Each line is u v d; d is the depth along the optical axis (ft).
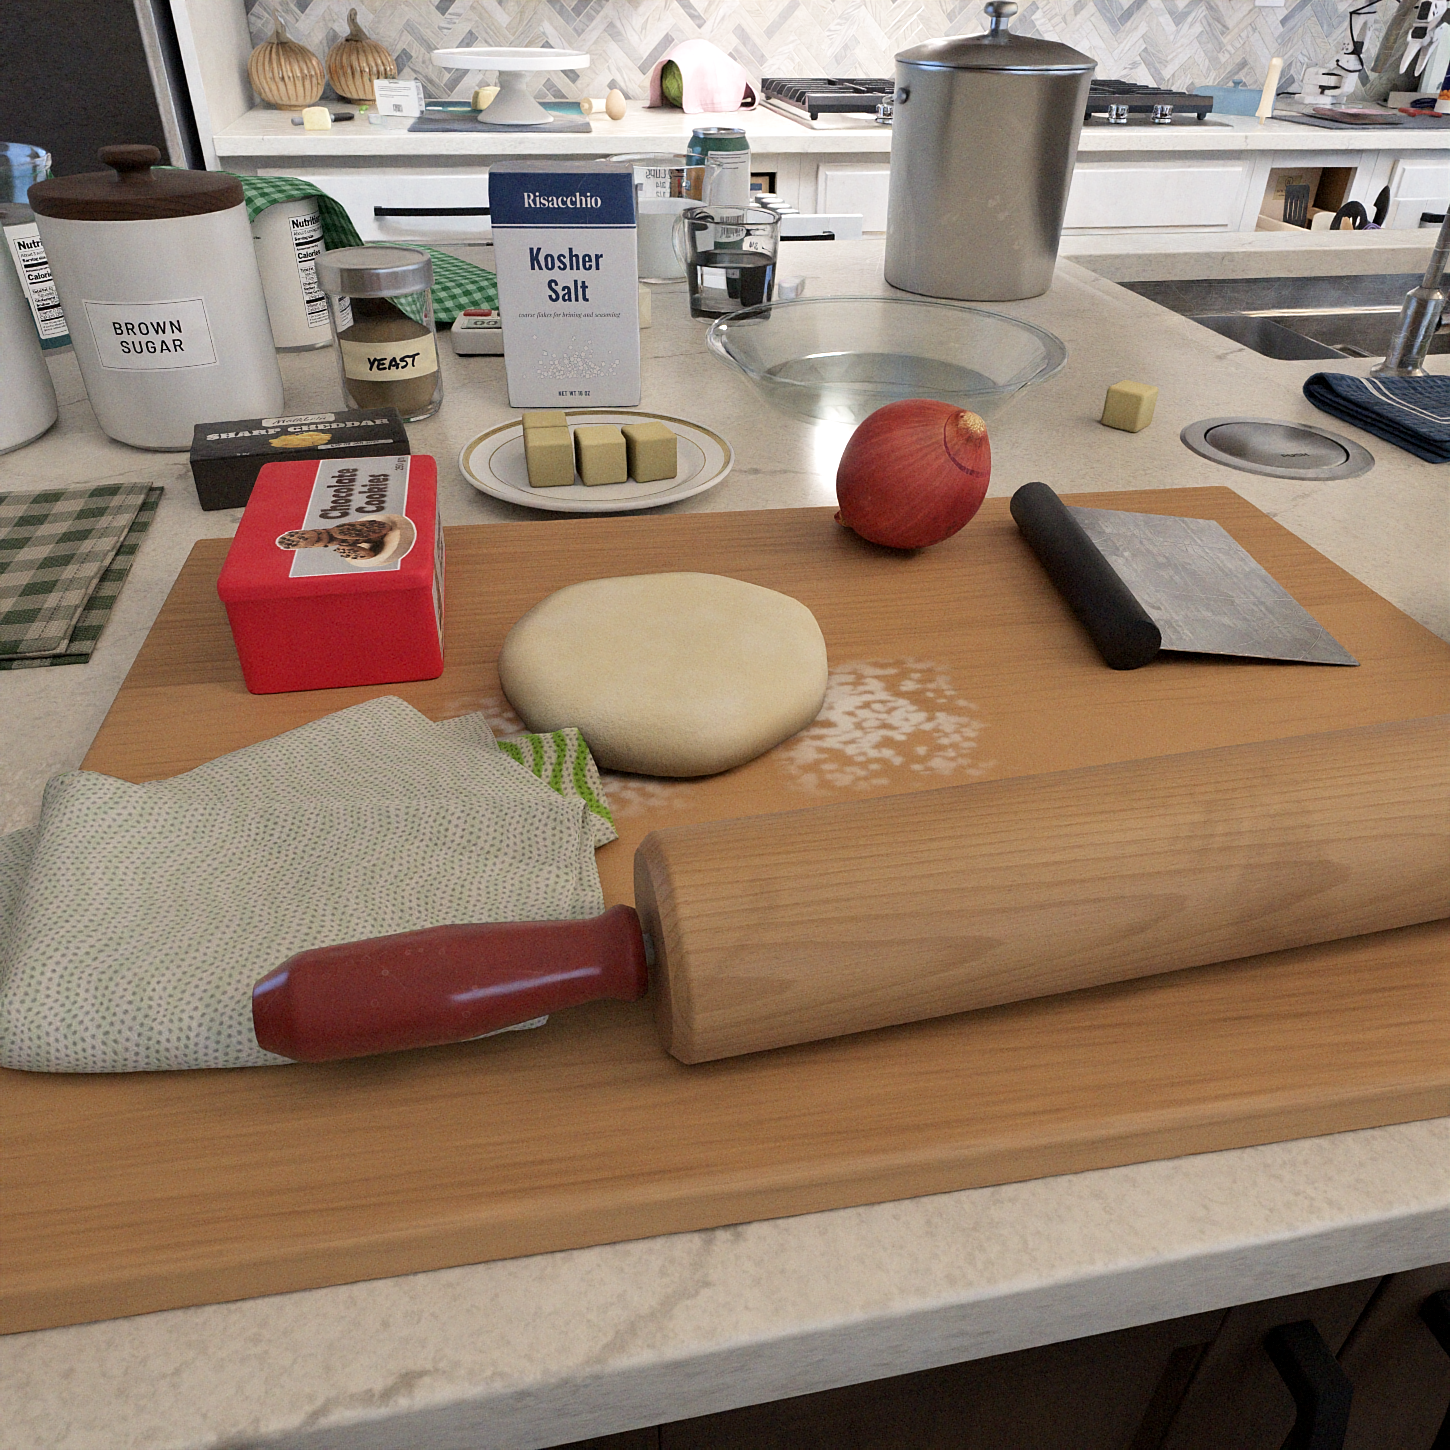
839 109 7.445
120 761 1.330
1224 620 1.629
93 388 2.269
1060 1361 1.182
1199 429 2.558
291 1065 0.969
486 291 3.207
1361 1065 0.992
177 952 0.974
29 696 1.557
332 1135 0.913
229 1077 0.958
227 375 2.280
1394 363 2.901
